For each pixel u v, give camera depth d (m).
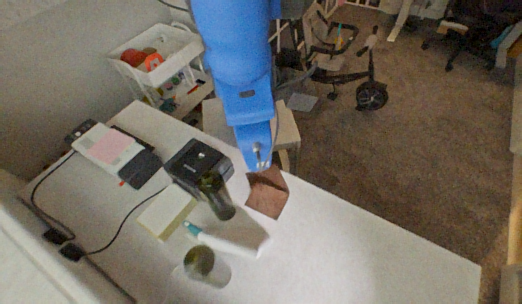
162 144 0.932
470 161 1.677
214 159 0.759
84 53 1.232
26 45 1.035
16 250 0.492
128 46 1.376
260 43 0.282
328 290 0.624
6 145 1.114
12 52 1.007
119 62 1.202
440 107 1.983
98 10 1.208
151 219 0.707
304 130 1.909
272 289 0.631
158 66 1.208
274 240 0.703
